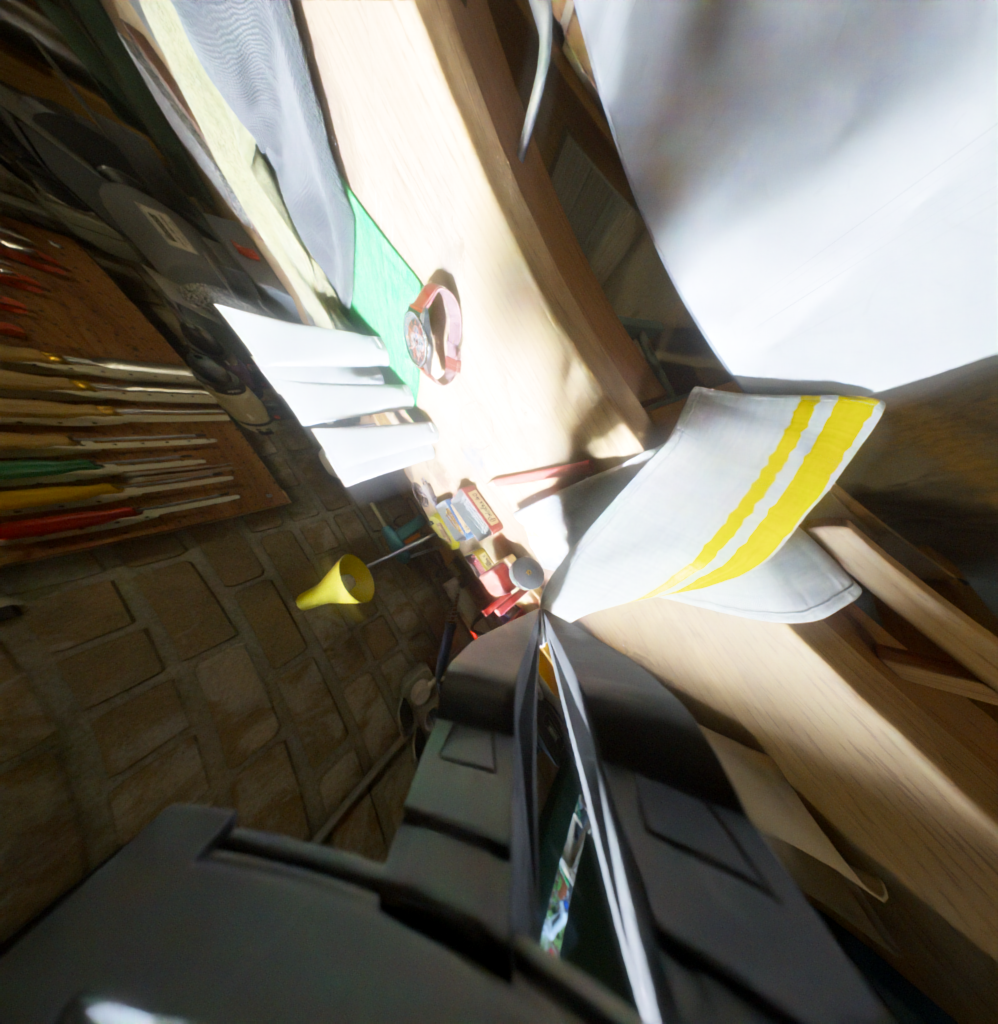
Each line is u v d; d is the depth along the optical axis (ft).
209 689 1.483
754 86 0.551
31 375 1.504
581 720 0.245
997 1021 0.609
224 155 1.009
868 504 2.079
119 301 1.858
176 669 1.469
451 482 1.259
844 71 0.507
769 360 0.603
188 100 0.970
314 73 0.727
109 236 2.011
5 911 1.246
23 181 1.860
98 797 1.332
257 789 1.471
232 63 0.757
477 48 0.733
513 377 0.636
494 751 0.169
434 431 1.079
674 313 2.284
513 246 0.509
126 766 1.358
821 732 0.522
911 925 0.618
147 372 1.759
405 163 0.634
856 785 0.535
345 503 2.103
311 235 0.962
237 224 1.851
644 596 0.435
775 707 0.553
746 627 0.505
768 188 0.555
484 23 0.792
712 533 0.432
